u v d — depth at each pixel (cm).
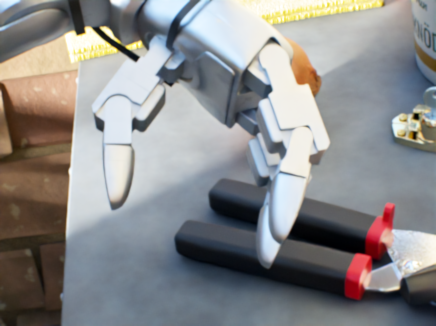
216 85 49.1
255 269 55.9
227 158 67.2
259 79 46.4
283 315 53.6
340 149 66.8
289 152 44.7
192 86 51.3
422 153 65.5
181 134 70.4
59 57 119.3
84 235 61.5
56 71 120.4
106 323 54.5
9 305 148.8
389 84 73.6
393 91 72.7
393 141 67.0
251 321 53.5
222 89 48.9
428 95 64.0
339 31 81.8
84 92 77.1
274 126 45.4
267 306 54.4
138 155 68.6
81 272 58.4
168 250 59.4
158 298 55.8
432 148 65.3
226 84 48.0
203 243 56.9
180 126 71.3
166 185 65.2
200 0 47.2
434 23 68.7
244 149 68.0
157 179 65.9
